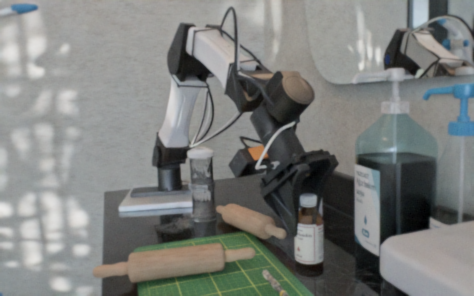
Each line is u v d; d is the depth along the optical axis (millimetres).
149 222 867
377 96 770
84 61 1450
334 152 934
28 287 1646
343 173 889
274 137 595
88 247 1553
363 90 810
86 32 1432
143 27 1380
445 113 617
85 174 1512
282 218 628
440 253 339
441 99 623
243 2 1290
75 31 1442
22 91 1527
